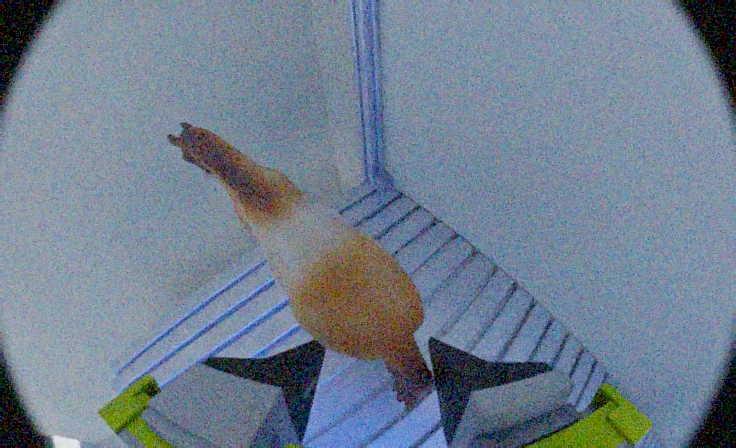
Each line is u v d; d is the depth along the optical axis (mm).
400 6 160
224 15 197
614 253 125
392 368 86
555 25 74
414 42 186
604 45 52
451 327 245
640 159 73
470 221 292
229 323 257
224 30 218
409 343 80
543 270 219
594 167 117
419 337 241
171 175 313
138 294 353
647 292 91
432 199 335
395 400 197
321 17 285
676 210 51
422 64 201
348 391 206
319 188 633
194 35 188
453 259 303
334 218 101
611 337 143
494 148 200
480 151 217
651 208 76
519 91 140
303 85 401
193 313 270
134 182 255
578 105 102
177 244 397
